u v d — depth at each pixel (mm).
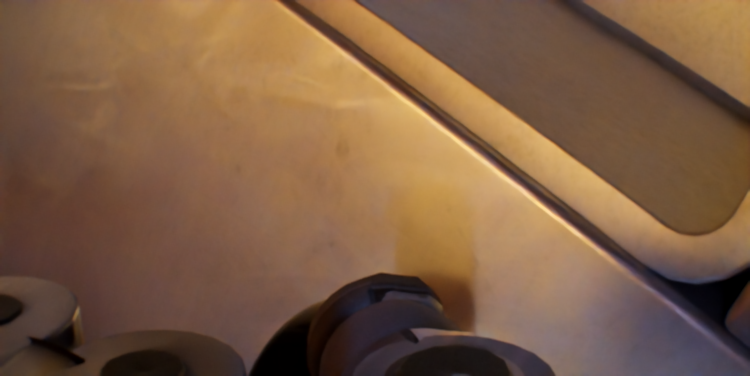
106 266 379
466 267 270
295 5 315
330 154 303
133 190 367
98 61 383
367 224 293
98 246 383
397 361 128
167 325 354
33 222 415
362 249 294
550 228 253
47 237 408
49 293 116
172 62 353
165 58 355
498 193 263
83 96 390
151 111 360
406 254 283
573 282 249
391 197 287
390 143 287
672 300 232
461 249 271
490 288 265
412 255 282
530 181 260
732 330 222
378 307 148
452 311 273
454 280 273
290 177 314
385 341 136
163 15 356
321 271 305
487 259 266
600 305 244
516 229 260
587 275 246
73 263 395
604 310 243
